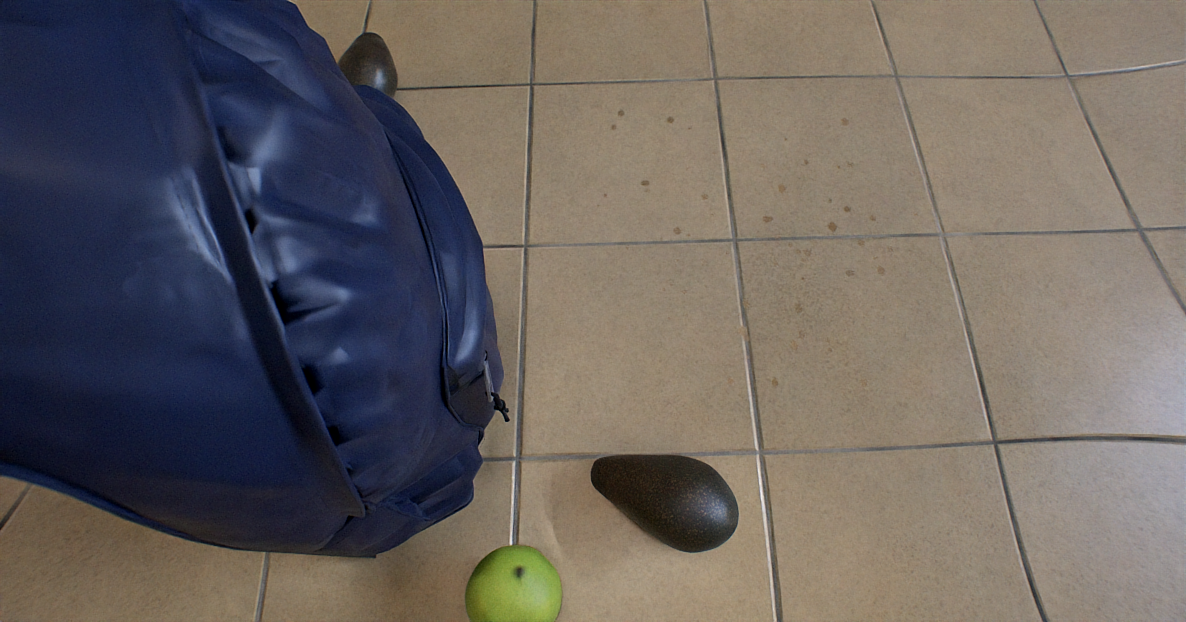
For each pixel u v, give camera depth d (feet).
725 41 2.272
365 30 2.335
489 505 1.615
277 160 0.750
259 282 0.698
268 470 0.807
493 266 1.906
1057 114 2.115
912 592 1.504
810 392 1.723
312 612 1.510
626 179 2.030
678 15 2.331
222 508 0.813
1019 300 1.824
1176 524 1.566
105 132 0.647
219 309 0.701
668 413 1.706
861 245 1.909
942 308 1.819
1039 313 1.806
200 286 0.685
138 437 0.696
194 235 0.678
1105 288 1.835
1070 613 1.480
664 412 1.707
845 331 1.796
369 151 0.928
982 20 2.309
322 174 0.816
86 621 1.522
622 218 1.968
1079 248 1.894
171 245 0.664
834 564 1.538
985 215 1.948
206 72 0.725
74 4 0.699
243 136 0.722
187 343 0.684
